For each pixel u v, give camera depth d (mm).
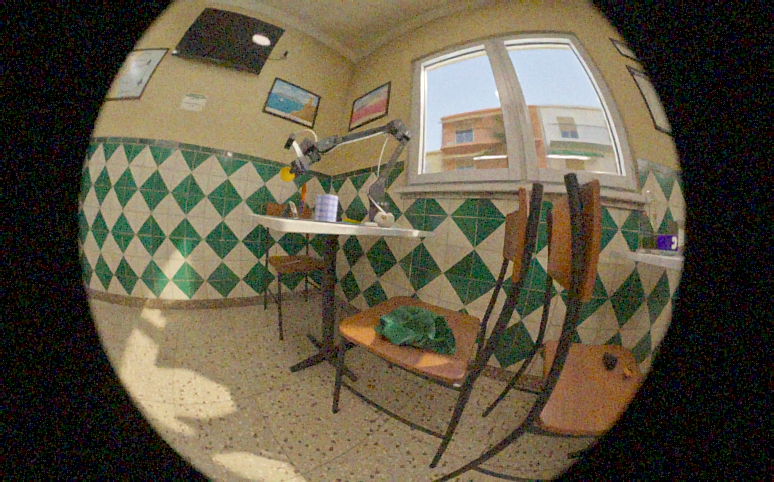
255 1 484
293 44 1056
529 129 611
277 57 997
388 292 1118
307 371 650
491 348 232
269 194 1221
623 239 277
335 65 1471
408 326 475
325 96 1468
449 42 855
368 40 1341
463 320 525
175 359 295
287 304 1303
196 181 771
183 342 429
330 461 214
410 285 1014
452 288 845
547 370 207
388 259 1137
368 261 1255
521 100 616
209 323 702
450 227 881
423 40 1009
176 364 275
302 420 366
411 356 348
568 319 126
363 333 434
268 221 360
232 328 769
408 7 857
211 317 767
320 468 175
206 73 588
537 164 602
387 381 665
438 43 918
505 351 609
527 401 378
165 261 597
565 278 169
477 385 588
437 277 907
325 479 134
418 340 408
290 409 401
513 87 633
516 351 572
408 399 550
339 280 1476
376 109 1300
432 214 954
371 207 874
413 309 568
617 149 284
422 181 1020
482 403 464
